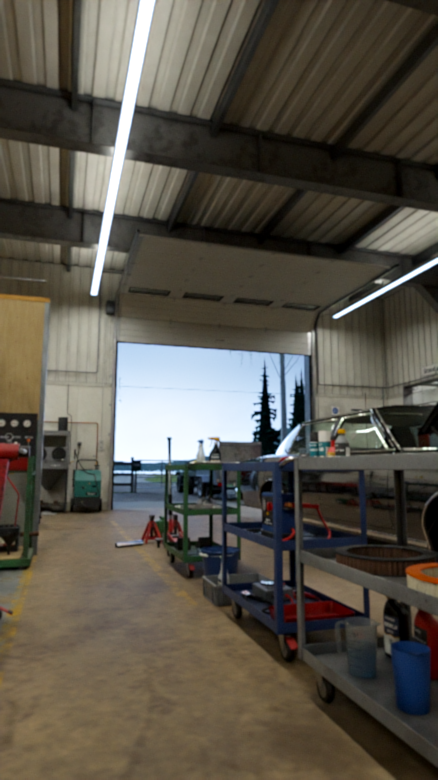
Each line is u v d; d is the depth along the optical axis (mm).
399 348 12178
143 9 3890
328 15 4816
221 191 7891
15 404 5068
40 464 5052
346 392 12225
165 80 5637
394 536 3950
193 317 11196
